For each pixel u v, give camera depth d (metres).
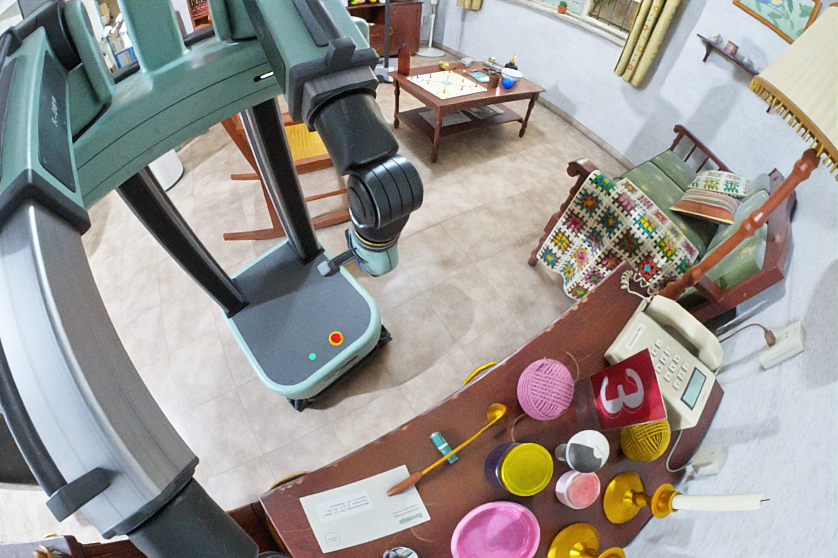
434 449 0.381
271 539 0.693
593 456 0.285
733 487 0.208
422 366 1.178
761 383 0.324
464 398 0.423
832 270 0.246
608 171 2.011
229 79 0.287
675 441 0.371
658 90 1.497
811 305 0.284
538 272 1.452
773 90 0.187
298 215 0.915
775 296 0.466
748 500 0.121
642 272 0.858
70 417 0.076
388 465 0.365
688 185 1.319
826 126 0.113
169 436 0.134
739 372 0.428
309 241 1.039
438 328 1.269
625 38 1.501
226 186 1.670
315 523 0.308
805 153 0.209
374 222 0.276
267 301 1.001
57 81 0.119
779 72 0.169
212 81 0.273
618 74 1.554
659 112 1.586
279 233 1.438
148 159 0.273
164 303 1.219
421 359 1.193
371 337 0.971
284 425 1.006
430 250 1.481
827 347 0.182
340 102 0.244
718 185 1.139
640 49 1.298
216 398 1.023
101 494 0.071
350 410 1.065
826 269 0.271
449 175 1.793
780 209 0.604
